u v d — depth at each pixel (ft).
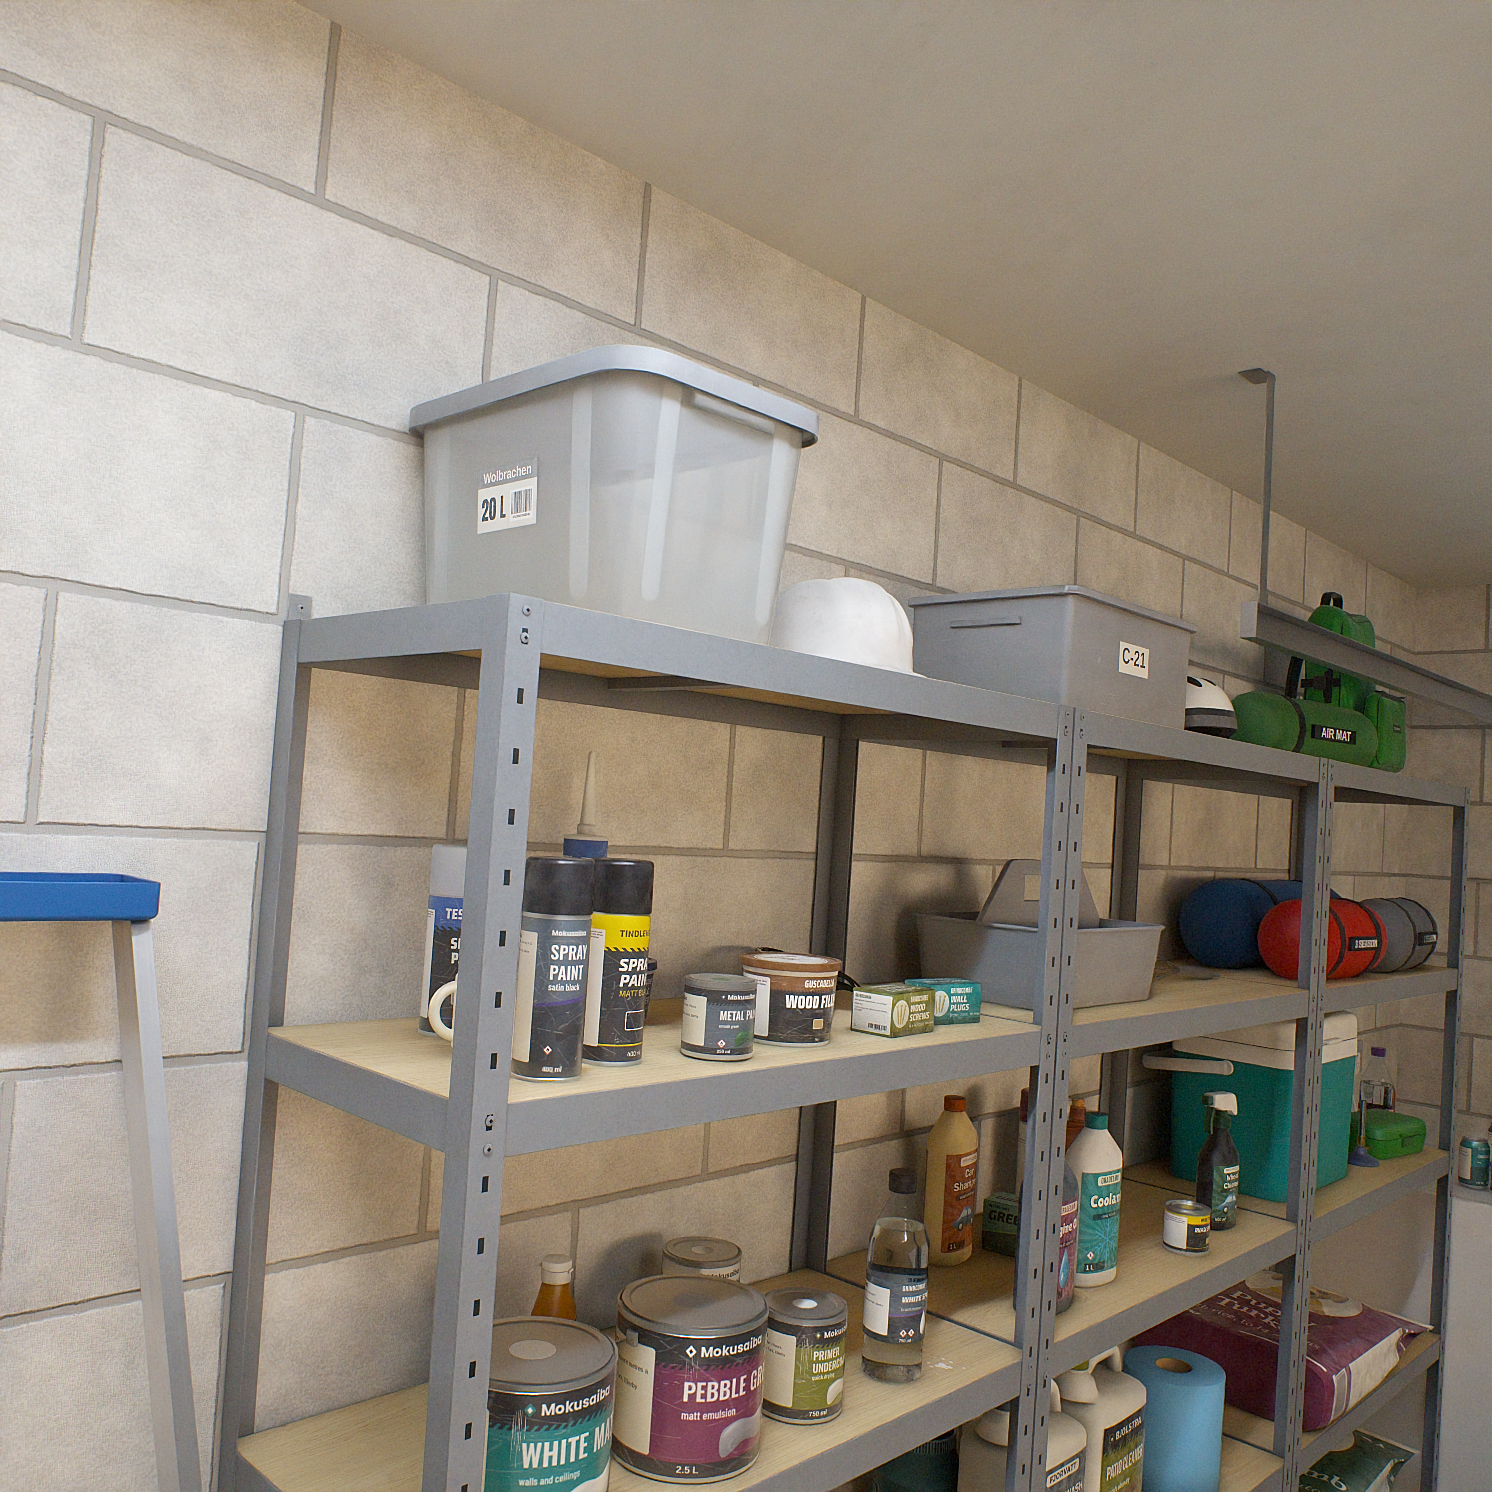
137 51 4.051
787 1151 6.307
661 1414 4.235
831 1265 6.422
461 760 4.955
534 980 3.829
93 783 3.996
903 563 6.908
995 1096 7.602
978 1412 5.179
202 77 4.201
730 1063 4.296
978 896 7.448
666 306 5.676
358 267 4.616
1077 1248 6.316
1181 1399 7.021
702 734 5.864
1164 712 6.648
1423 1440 9.688
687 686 5.089
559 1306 4.643
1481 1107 12.168
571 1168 5.357
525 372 4.144
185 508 4.189
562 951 3.833
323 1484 4.062
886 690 4.691
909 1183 5.191
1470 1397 9.572
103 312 3.995
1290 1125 8.067
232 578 4.305
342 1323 4.618
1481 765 12.415
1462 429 8.059
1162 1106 9.122
